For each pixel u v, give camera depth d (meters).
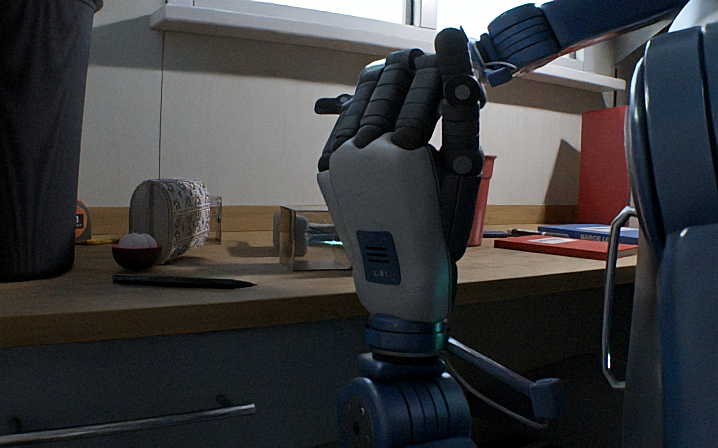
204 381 0.632
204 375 0.631
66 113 0.679
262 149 1.286
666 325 0.222
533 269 0.879
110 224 1.130
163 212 0.805
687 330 0.213
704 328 0.208
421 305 0.461
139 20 1.130
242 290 0.672
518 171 1.661
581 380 1.249
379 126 0.448
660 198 0.221
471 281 0.775
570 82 1.649
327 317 0.674
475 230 1.119
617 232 0.452
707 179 0.209
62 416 0.559
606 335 0.460
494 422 1.128
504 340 1.694
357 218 0.470
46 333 0.527
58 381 0.556
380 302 0.481
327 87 1.348
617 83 1.703
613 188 1.509
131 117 1.143
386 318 0.479
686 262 0.215
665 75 0.224
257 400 0.665
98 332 0.551
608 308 0.458
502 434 1.732
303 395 0.693
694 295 0.212
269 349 0.667
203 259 0.879
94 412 0.575
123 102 1.133
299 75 1.312
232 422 0.652
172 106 1.182
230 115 1.244
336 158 0.465
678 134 0.214
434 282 0.455
